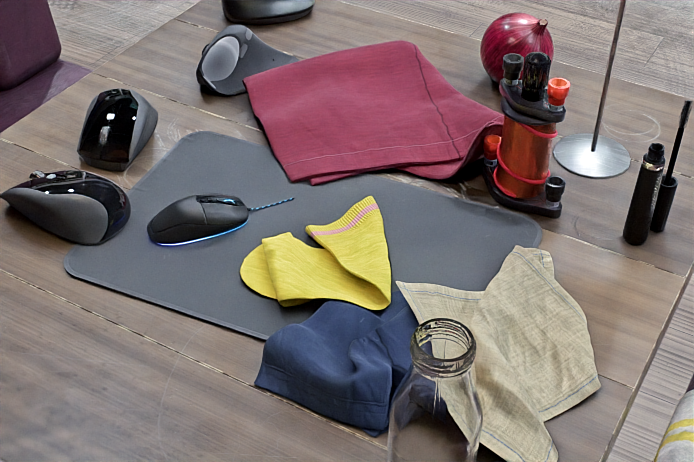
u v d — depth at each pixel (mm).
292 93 1051
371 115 1023
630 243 897
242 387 766
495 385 730
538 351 793
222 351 794
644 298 846
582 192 957
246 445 724
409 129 1010
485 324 780
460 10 2830
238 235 899
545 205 925
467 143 993
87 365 781
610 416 748
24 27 1612
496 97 1085
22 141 1012
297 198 941
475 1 2873
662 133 1035
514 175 917
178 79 1106
